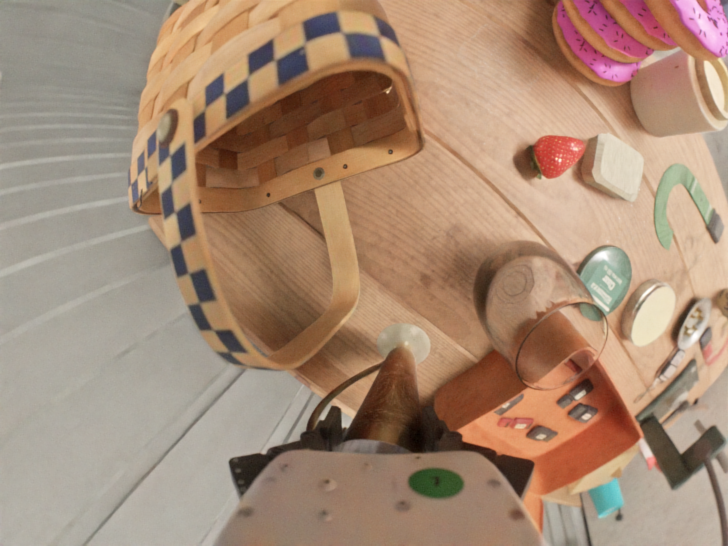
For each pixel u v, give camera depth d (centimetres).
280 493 5.2
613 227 17.4
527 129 17.5
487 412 17.5
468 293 23.2
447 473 6.5
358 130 19.9
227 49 6.9
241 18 6.9
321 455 8.2
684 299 15.6
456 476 6.2
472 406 19.6
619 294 17.9
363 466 7.2
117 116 36.2
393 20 16.9
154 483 8.7
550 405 24.3
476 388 21.2
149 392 14.0
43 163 14.0
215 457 14.0
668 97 8.2
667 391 17.9
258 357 8.7
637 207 15.9
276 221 25.7
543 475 23.7
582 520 23.6
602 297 18.6
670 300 14.8
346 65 6.4
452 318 24.3
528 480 6.3
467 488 5.4
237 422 18.1
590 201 17.5
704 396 15.8
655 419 18.1
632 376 20.4
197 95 7.3
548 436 24.9
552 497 25.8
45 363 7.1
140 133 9.4
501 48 15.6
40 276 9.9
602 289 18.4
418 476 6.4
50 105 17.4
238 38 6.7
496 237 21.0
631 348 19.6
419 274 23.8
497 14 14.3
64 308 11.3
